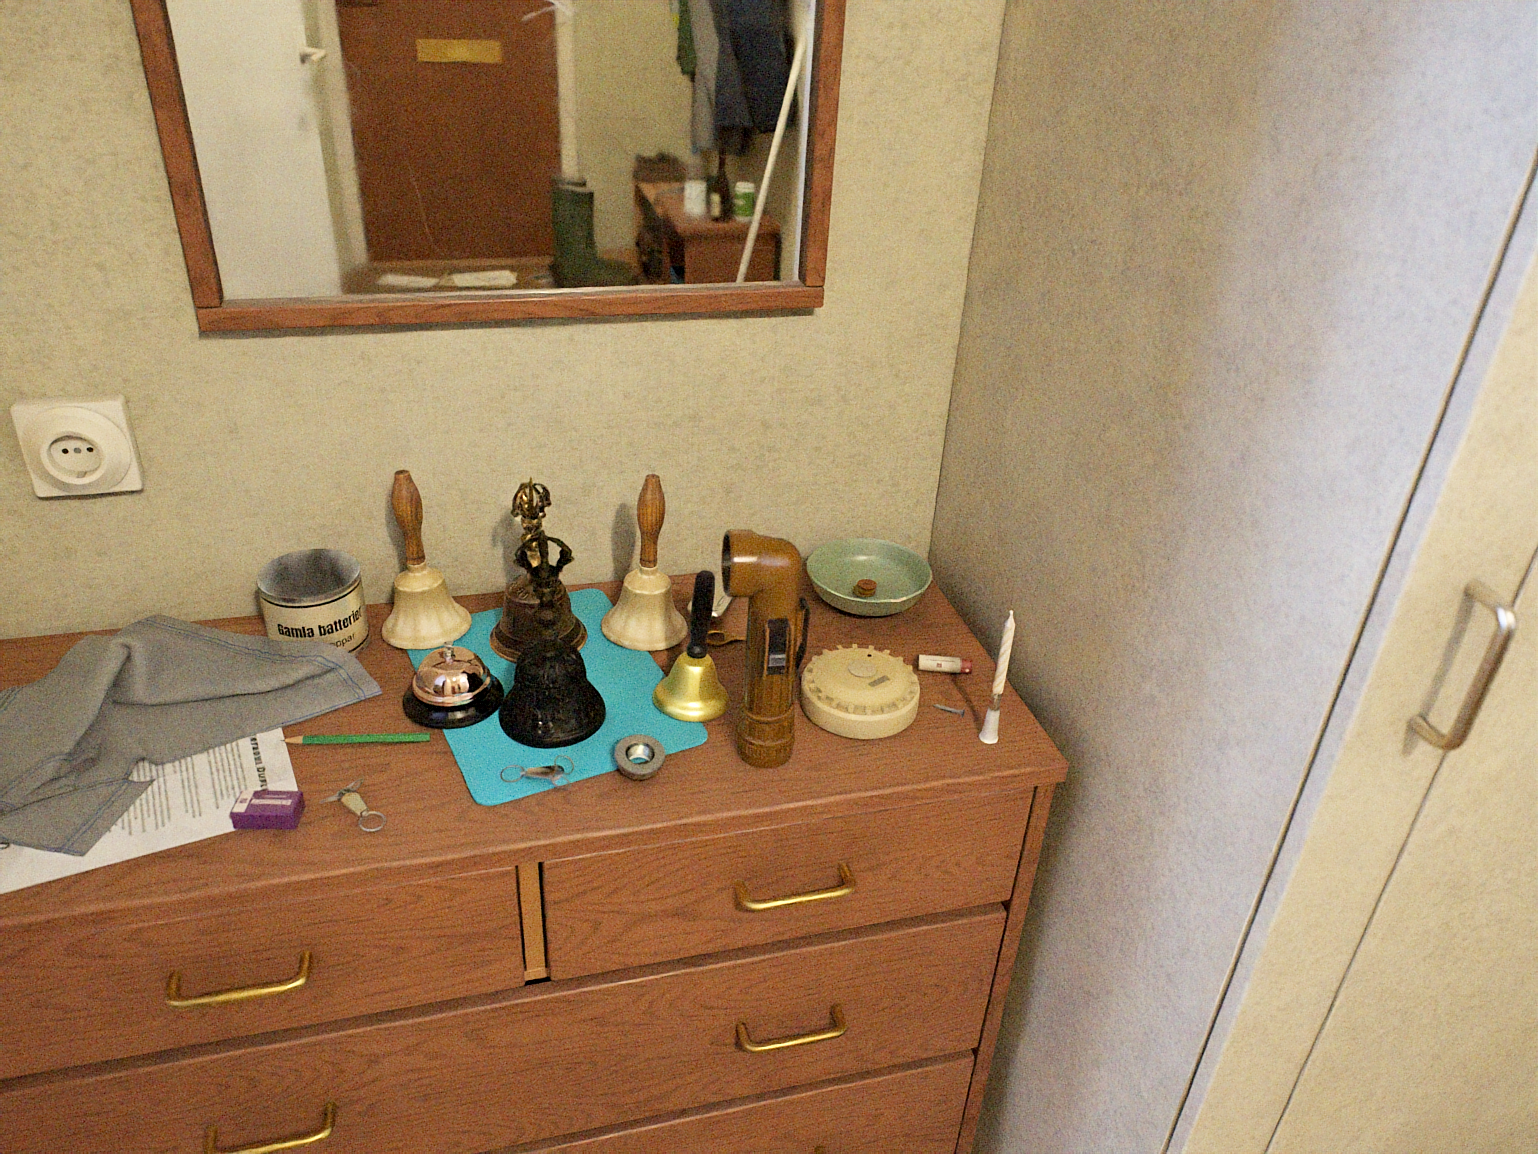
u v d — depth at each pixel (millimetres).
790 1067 1097
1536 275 557
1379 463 652
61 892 804
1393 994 875
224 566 1092
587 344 1073
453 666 971
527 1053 990
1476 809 777
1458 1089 987
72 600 1070
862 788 936
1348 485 676
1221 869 830
